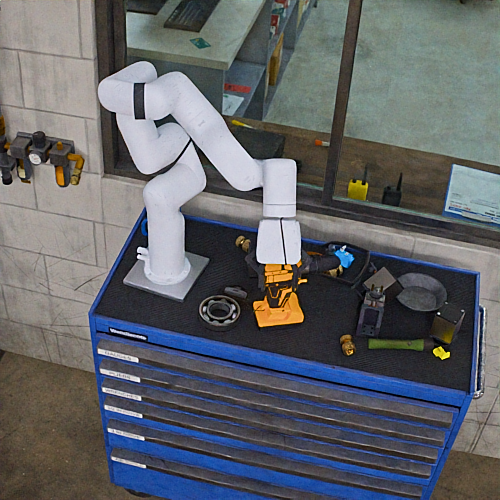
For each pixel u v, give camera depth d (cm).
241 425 225.9
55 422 303.2
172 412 228.2
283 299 207.9
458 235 241.1
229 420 219.7
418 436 206.7
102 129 245.5
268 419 218.5
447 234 241.8
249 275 225.7
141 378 216.4
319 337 211.8
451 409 203.0
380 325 216.2
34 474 285.0
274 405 212.0
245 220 252.8
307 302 221.1
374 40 551.6
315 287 225.6
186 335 210.1
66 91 236.1
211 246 235.6
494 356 266.7
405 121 475.7
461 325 217.7
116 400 229.9
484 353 219.0
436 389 201.2
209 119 186.2
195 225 242.1
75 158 244.8
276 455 232.1
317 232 249.5
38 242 280.6
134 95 181.3
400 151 293.7
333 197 244.7
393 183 278.9
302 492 240.9
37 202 268.2
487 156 454.6
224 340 209.1
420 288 225.6
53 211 269.1
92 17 218.9
